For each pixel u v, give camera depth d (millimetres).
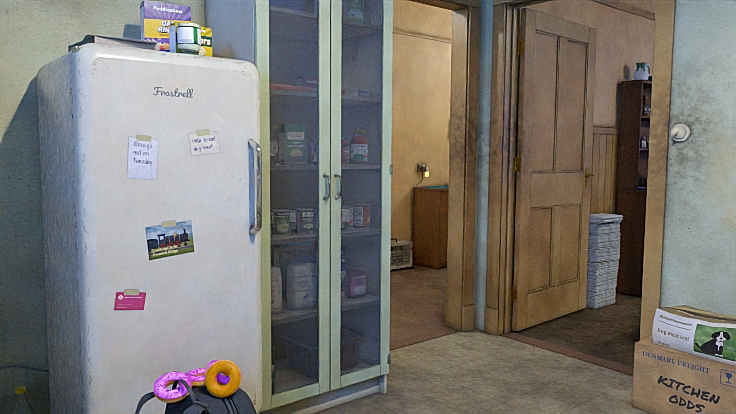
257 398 2137
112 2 2328
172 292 1906
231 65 1983
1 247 2149
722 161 2672
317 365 2528
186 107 1892
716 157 2690
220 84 1960
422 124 6063
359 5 2533
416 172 6058
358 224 2617
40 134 2121
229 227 2017
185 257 1926
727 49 2634
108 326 1788
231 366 1697
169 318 1906
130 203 1803
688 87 2769
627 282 4838
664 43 2827
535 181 3794
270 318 2355
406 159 5957
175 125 1874
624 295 4805
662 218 2874
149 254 1849
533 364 3211
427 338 3635
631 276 4809
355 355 2824
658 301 2909
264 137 2280
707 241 2738
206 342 1994
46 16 2187
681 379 2508
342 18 2483
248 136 2038
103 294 1772
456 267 3795
